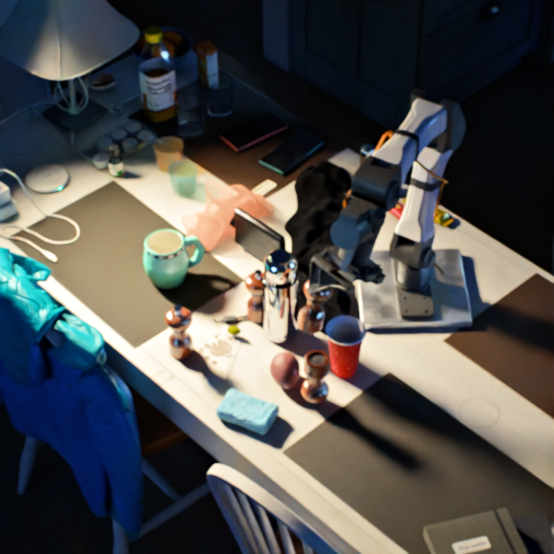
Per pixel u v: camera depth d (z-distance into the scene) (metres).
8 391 3.061
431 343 2.800
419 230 2.751
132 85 3.455
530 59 4.780
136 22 5.029
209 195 3.068
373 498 2.516
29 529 3.397
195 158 3.237
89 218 3.086
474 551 2.350
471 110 4.626
